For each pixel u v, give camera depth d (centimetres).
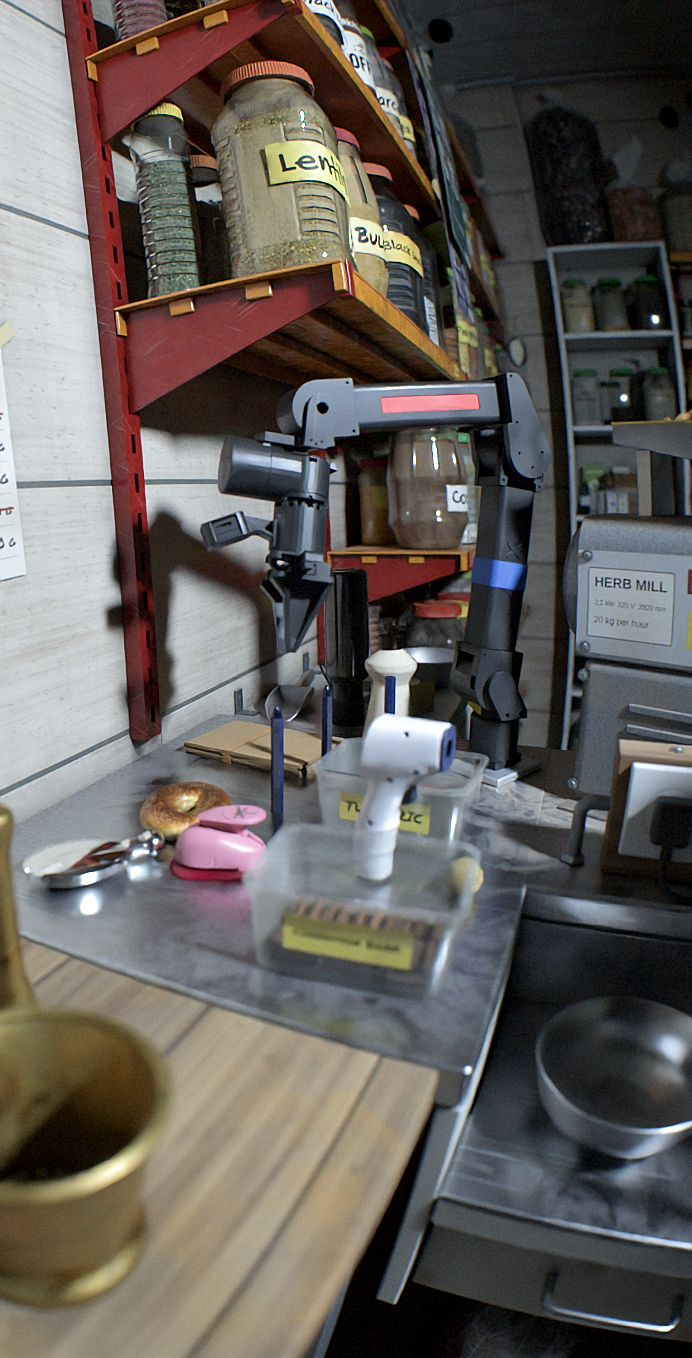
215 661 115.3
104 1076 30.8
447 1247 40.6
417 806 61.2
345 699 108.0
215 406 111.2
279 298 73.0
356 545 160.9
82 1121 31.9
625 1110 38.8
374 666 86.8
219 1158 33.3
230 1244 27.7
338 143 86.7
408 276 99.0
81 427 85.7
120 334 85.3
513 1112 43.2
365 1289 72.5
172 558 103.3
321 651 151.1
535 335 248.2
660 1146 32.0
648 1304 29.5
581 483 255.3
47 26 75.0
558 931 52.9
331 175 69.4
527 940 54.9
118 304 85.6
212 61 68.7
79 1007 48.0
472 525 147.9
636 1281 30.4
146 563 93.4
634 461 238.1
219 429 112.5
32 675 82.0
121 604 94.3
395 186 115.2
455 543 136.2
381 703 87.6
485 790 74.5
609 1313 31.6
